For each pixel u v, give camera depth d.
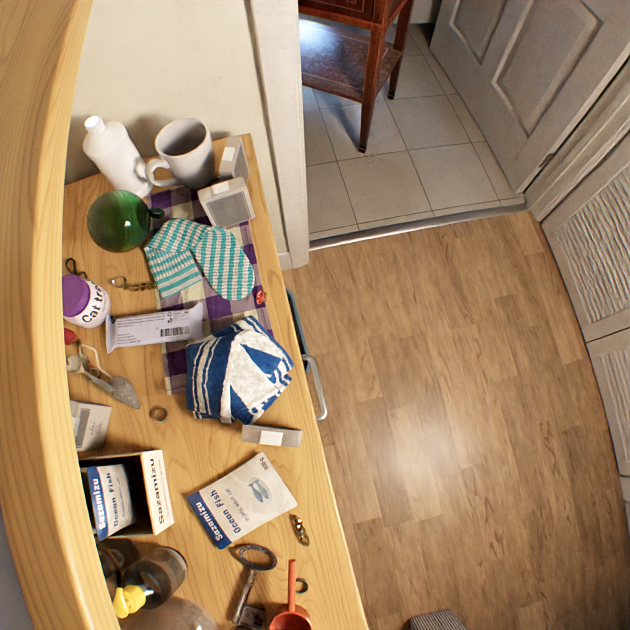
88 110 0.558
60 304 0.144
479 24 1.284
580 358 1.349
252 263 0.601
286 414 0.548
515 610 1.125
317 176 1.530
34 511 0.109
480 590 1.151
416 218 1.484
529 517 1.211
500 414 1.303
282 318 0.581
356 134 1.584
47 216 0.143
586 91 0.935
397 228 1.469
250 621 0.467
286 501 0.509
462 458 1.268
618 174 0.989
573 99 1.002
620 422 1.209
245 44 0.528
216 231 0.602
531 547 1.183
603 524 1.191
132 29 0.443
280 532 0.507
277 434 0.452
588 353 1.353
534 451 1.269
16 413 0.117
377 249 1.451
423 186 1.521
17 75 0.160
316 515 0.513
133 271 0.600
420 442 1.284
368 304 1.400
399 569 1.178
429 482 1.250
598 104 0.954
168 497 0.513
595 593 1.121
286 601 0.482
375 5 0.893
